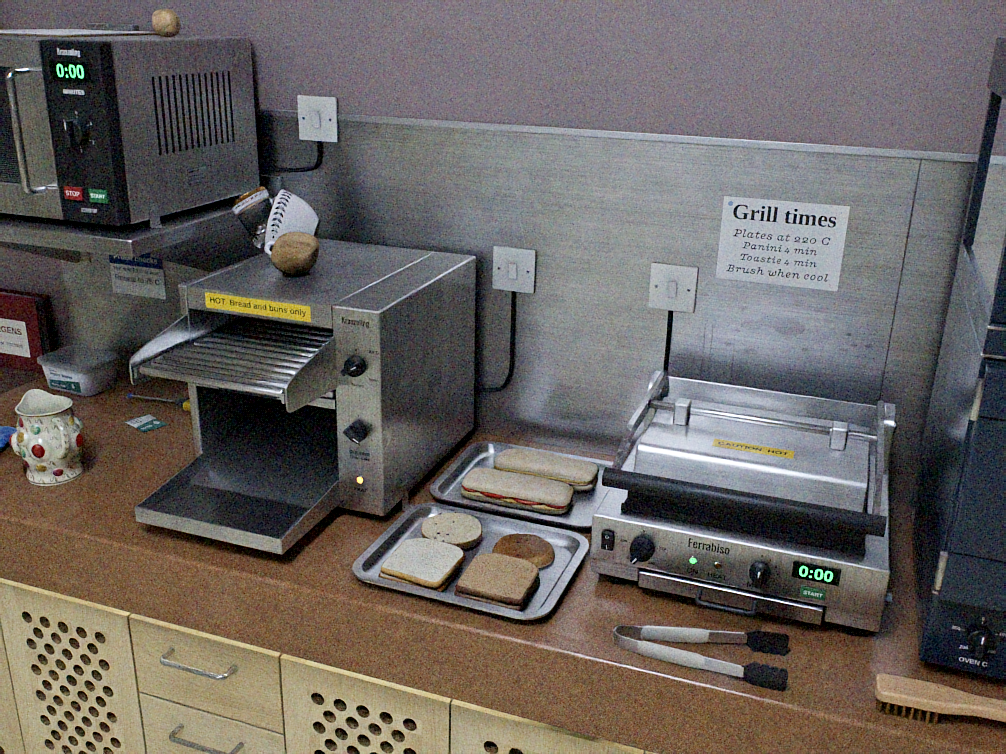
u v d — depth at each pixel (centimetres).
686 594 143.2
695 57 164.7
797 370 175.8
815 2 155.7
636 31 166.6
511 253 186.7
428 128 185.2
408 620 142.3
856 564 133.2
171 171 172.1
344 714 159.5
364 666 148.3
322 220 199.8
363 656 147.7
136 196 164.7
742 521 143.7
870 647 136.9
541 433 198.4
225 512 161.5
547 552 155.8
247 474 171.2
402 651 144.7
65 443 171.9
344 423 160.6
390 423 161.1
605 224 179.3
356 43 185.0
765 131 164.7
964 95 152.7
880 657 134.8
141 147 164.1
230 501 165.0
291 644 152.2
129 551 158.0
